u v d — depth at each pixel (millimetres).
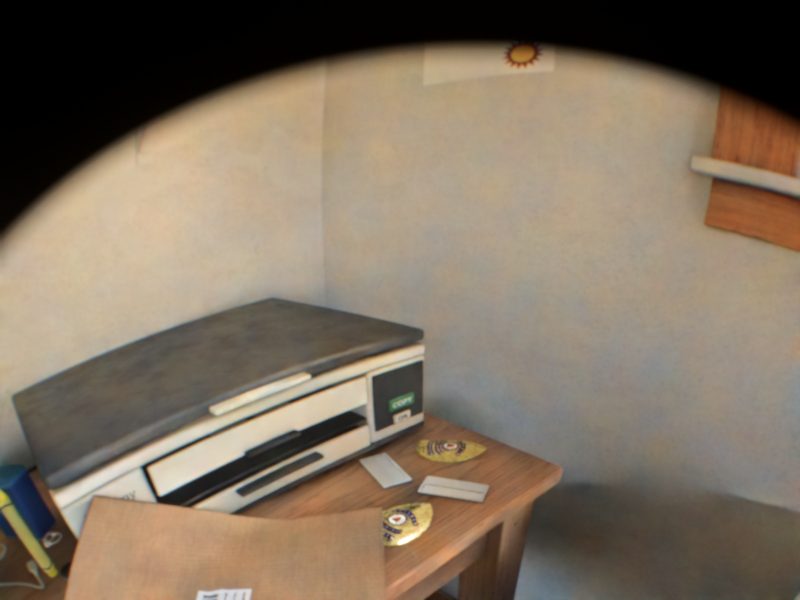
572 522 860
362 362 505
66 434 360
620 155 404
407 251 681
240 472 480
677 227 441
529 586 1046
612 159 413
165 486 408
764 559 661
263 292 749
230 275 677
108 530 380
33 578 421
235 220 605
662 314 534
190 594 420
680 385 585
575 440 747
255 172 556
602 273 541
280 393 452
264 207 623
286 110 486
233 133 467
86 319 532
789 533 611
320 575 447
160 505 414
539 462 602
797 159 284
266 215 638
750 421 555
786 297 424
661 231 456
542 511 888
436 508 529
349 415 569
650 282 513
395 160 559
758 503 617
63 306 487
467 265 643
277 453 507
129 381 439
